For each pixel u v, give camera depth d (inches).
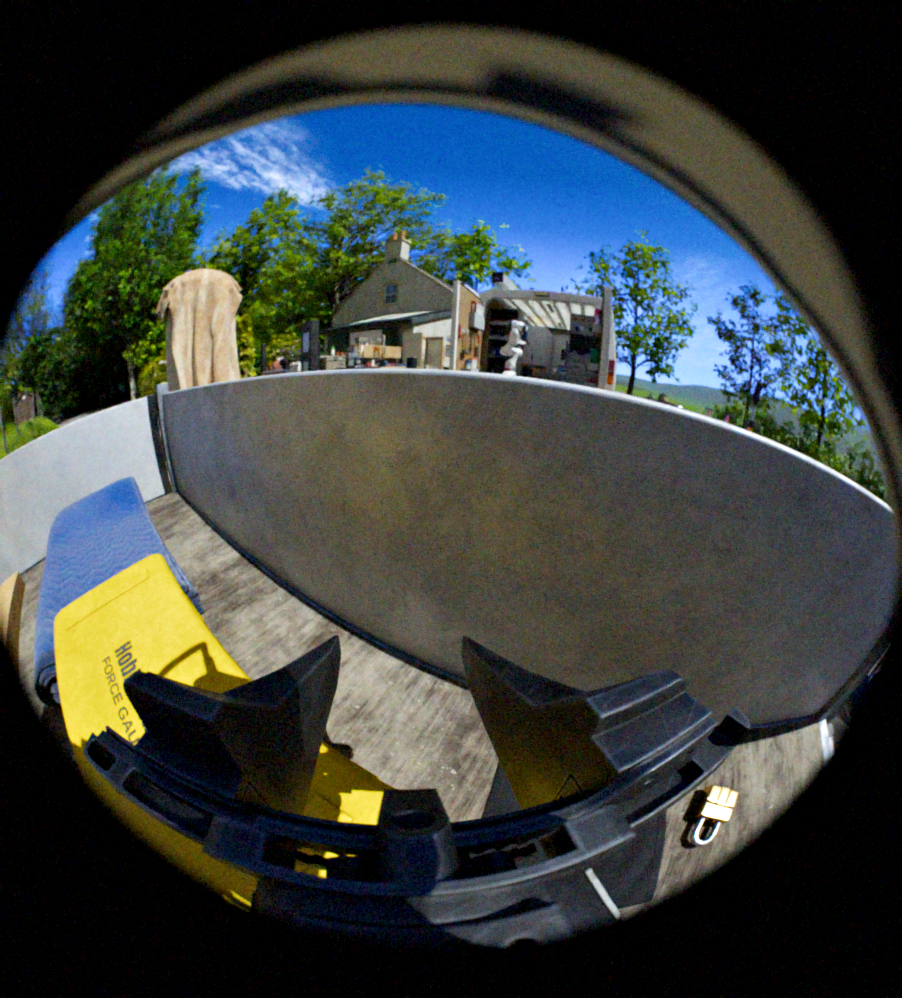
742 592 4.82
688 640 5.98
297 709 2.27
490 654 3.63
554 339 214.61
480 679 3.44
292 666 2.79
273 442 11.15
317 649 3.43
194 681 4.74
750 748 3.72
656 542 5.84
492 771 6.92
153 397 19.99
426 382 7.19
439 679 10.94
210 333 101.71
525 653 8.87
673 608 6.02
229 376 124.56
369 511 9.68
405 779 6.53
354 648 12.09
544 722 2.03
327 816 2.71
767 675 4.41
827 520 2.84
